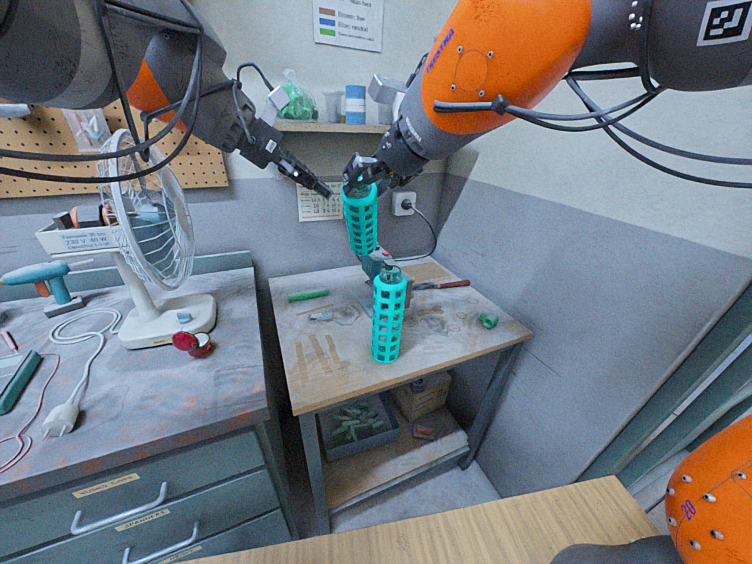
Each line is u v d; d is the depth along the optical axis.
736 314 0.489
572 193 0.667
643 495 1.139
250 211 0.890
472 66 0.251
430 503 1.098
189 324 0.625
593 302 0.666
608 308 0.637
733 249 0.446
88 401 0.488
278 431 0.998
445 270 1.112
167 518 0.565
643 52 0.210
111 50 0.241
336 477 0.998
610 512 0.517
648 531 0.492
